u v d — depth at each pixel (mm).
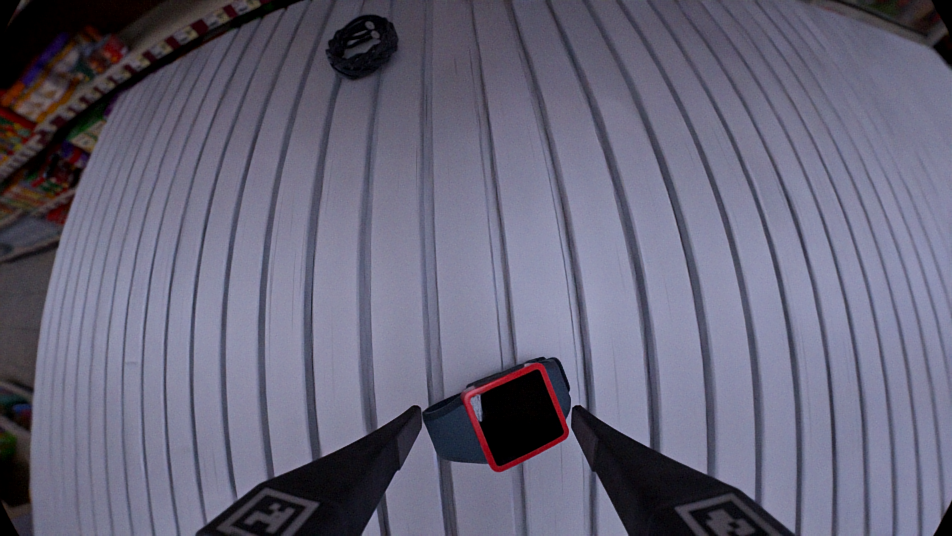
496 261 200
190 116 262
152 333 195
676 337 167
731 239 183
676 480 59
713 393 157
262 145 230
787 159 190
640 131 204
